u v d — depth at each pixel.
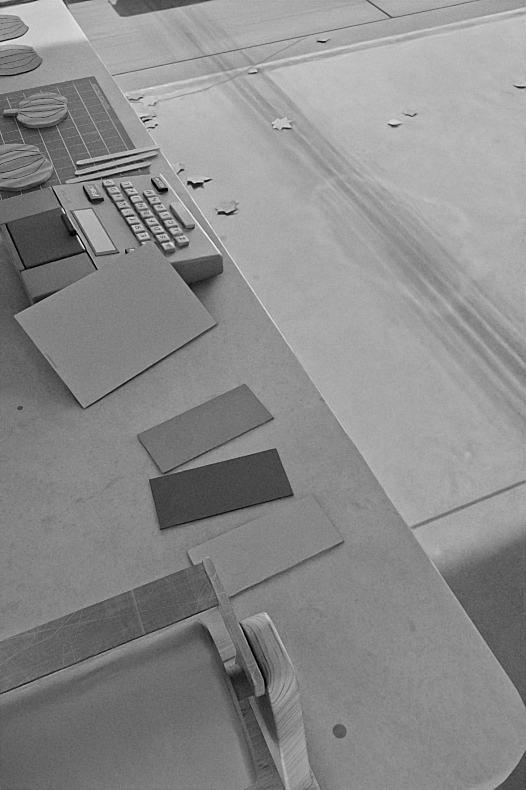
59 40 1.247
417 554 0.578
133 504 0.615
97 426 0.673
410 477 1.528
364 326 1.839
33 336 0.692
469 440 1.590
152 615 0.397
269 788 0.452
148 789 0.357
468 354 1.765
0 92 1.123
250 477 0.628
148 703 0.367
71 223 0.785
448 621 0.540
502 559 1.396
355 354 1.773
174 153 2.416
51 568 0.576
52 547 0.589
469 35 2.987
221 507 0.609
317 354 1.776
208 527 0.598
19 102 1.093
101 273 0.736
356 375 1.727
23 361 0.731
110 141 1.011
